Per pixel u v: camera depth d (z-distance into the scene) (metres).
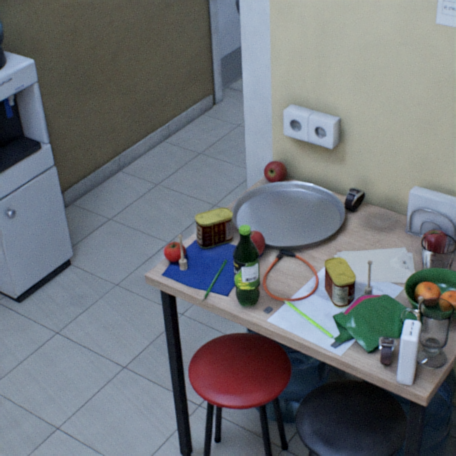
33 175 3.135
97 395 2.892
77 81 3.664
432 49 2.097
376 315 1.999
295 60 2.360
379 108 2.278
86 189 3.917
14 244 3.162
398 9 2.095
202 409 2.820
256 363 2.340
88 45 3.652
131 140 4.100
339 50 2.258
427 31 2.080
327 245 2.287
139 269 3.452
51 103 3.575
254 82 2.489
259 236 2.222
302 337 1.996
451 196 2.226
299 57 2.347
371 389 2.244
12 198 3.079
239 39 4.715
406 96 2.209
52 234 3.320
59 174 3.752
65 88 3.617
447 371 1.910
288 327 2.027
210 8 4.282
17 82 2.929
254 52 2.432
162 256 3.517
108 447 2.706
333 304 2.080
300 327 2.025
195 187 3.938
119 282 3.390
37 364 3.028
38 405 2.867
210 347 2.400
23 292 3.315
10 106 3.045
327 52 2.284
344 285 2.029
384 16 2.128
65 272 3.457
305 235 2.325
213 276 2.196
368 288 2.091
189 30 4.211
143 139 4.166
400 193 2.382
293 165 2.566
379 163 2.371
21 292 3.276
